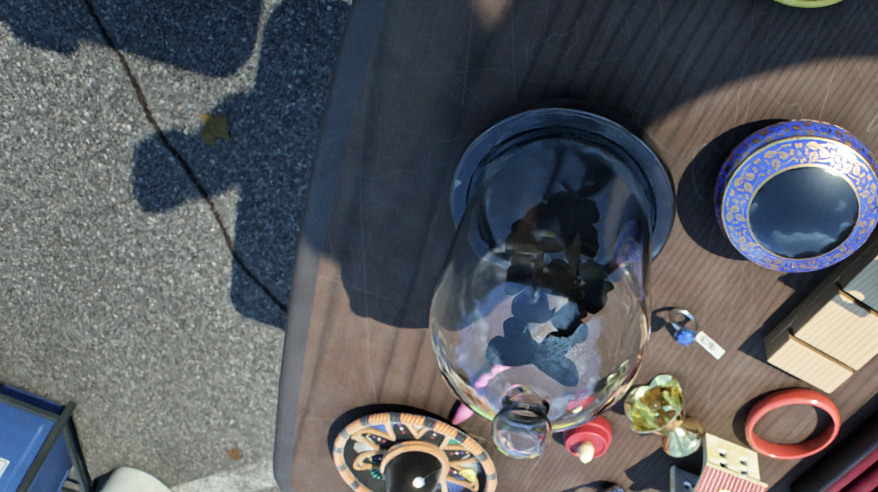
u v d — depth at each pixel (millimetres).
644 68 349
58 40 896
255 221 1239
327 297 468
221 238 1264
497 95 360
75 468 1761
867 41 332
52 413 1586
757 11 323
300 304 473
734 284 462
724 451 577
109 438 1772
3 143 1029
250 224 1244
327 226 423
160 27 909
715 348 471
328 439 590
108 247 1253
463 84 354
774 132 352
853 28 327
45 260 1261
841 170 355
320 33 962
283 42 966
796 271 414
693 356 513
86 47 913
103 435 1761
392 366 522
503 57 343
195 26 919
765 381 532
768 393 542
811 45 336
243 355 1521
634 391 531
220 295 1378
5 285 1307
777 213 372
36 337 1445
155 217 1208
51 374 1555
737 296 470
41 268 1278
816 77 350
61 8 856
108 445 1799
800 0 305
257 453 1810
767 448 580
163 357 1519
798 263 405
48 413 1579
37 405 1605
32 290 1325
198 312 1413
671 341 502
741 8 322
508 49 339
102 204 1168
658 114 371
